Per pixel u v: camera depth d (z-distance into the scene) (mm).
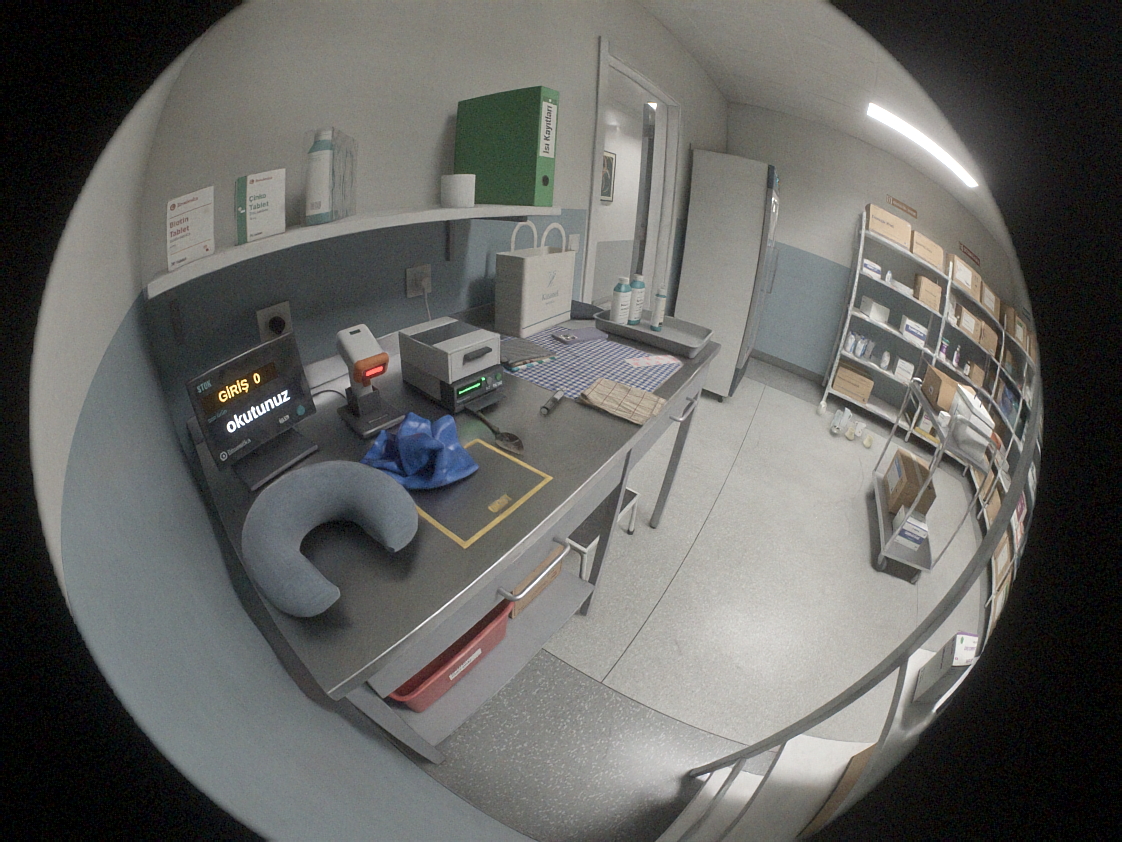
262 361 561
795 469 2097
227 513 488
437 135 850
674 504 1848
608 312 1326
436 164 898
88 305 90
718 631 1224
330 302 836
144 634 61
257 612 477
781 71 1398
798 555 1514
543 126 734
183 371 569
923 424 2268
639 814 607
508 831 443
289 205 642
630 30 1176
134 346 275
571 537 1366
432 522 541
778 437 2404
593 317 1360
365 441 693
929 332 2163
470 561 488
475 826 307
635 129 3946
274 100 458
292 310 760
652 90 1622
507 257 1064
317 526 505
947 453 2050
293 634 348
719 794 446
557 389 899
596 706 997
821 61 905
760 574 1446
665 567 1516
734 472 2071
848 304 2753
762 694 945
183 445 607
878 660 875
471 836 219
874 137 1570
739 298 2365
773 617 1241
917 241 1738
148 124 129
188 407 601
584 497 699
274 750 101
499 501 588
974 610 658
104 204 78
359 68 564
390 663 397
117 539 82
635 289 1259
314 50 437
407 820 152
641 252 2601
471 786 716
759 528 1689
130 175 147
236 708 105
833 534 1603
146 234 370
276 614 365
